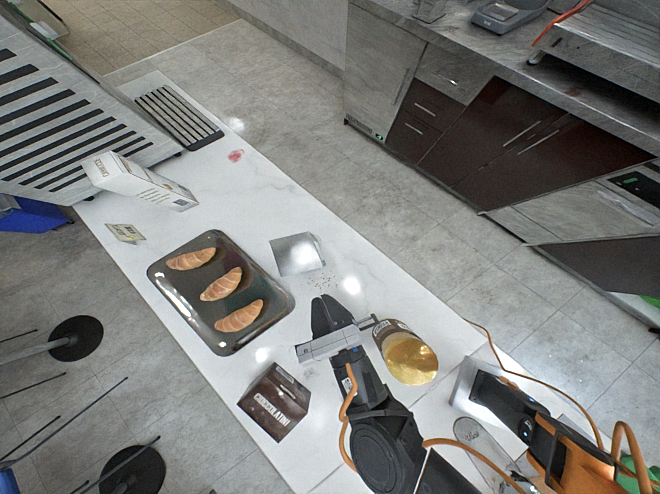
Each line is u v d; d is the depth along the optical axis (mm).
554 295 1297
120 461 1070
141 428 1133
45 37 339
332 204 1522
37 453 1109
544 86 677
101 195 560
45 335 1289
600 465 227
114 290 1364
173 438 1116
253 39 2110
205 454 1092
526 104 762
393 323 406
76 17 2288
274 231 517
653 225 779
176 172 577
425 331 441
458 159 1179
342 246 502
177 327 454
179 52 2073
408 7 813
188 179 569
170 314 462
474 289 1318
